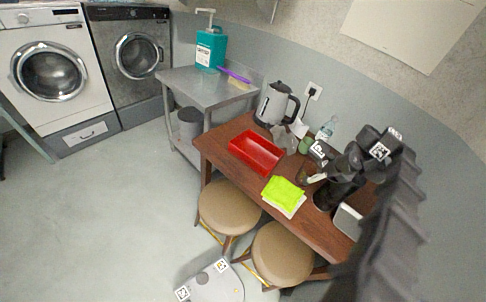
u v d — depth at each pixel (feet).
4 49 1.769
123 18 3.066
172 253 3.033
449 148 1.479
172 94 5.782
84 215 2.974
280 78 2.981
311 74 2.557
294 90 2.921
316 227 1.695
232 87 3.119
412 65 1.546
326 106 2.662
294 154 2.477
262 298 2.764
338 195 1.581
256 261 2.110
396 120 1.981
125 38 3.324
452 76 1.309
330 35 2.041
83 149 4.132
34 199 2.779
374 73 1.913
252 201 2.777
